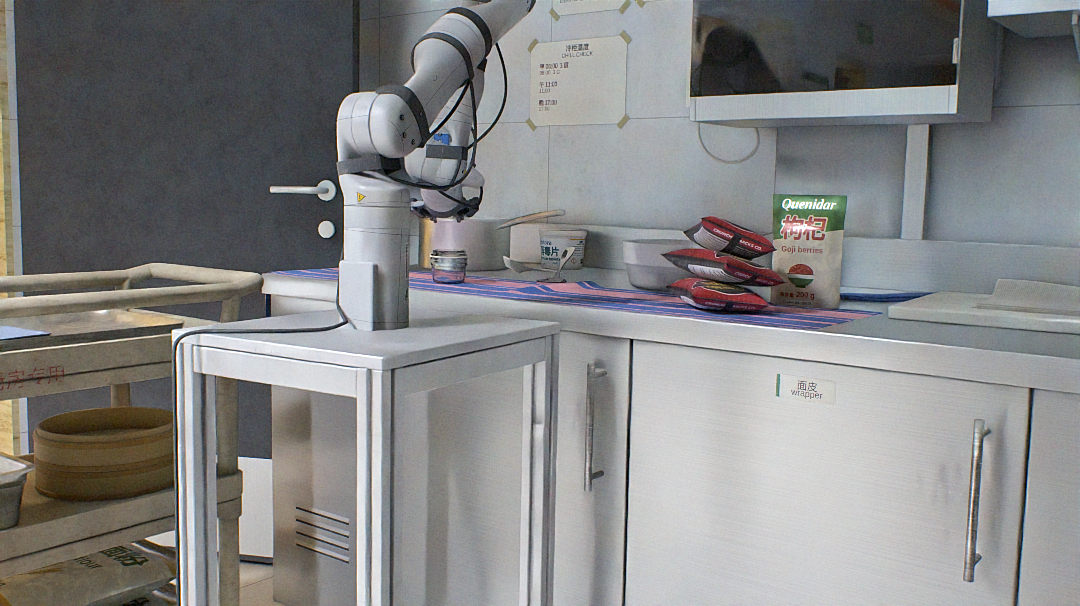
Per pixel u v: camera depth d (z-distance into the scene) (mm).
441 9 2673
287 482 2091
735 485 1459
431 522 1843
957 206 1914
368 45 2850
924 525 1297
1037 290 1564
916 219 1933
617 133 2366
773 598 1435
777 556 1426
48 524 1626
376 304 1403
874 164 2004
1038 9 1569
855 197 2032
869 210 2017
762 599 1446
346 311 1421
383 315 1409
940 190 1931
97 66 2707
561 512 1657
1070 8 1542
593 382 1552
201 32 2631
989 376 1217
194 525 1382
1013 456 1226
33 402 2857
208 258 2691
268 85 2604
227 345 1317
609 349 1576
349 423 1960
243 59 2612
